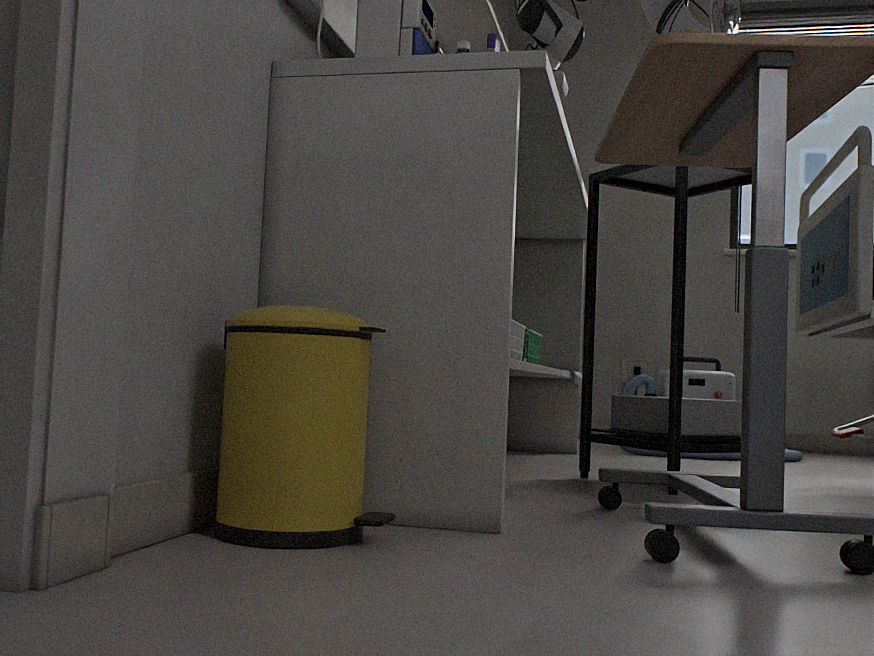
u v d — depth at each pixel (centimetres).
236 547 138.1
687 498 225.7
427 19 190.1
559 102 191.3
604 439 255.8
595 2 466.8
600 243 457.8
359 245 170.3
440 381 164.9
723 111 168.1
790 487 263.4
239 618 98.7
